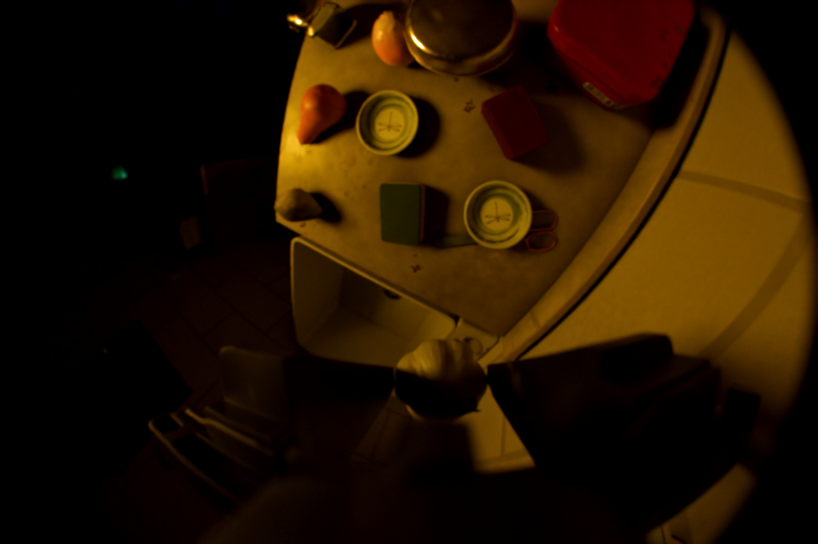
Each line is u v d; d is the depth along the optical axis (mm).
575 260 267
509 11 93
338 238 389
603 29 70
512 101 166
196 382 487
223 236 946
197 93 1006
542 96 181
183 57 702
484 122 224
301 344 791
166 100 899
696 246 94
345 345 874
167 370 366
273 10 622
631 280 176
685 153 106
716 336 58
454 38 122
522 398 61
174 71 730
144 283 583
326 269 742
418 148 267
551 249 280
